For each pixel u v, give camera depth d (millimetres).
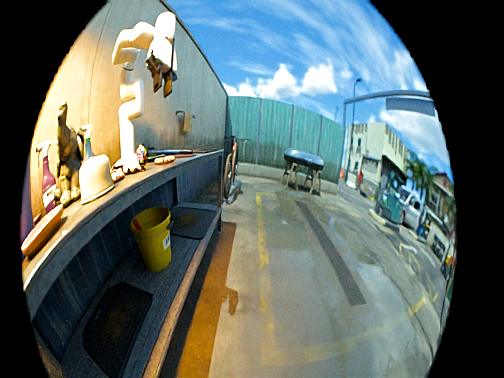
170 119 1238
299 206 2732
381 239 2026
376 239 1992
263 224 1977
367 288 1045
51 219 68
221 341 765
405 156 6625
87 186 175
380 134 7871
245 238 1671
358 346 624
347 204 3705
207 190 2997
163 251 764
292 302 1011
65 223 112
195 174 2255
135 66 516
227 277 1187
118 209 241
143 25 136
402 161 7134
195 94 1680
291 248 1577
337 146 3740
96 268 546
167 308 609
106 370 261
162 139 1182
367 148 10800
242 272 1246
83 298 405
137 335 453
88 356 246
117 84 436
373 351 537
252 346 752
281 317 912
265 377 604
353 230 2169
